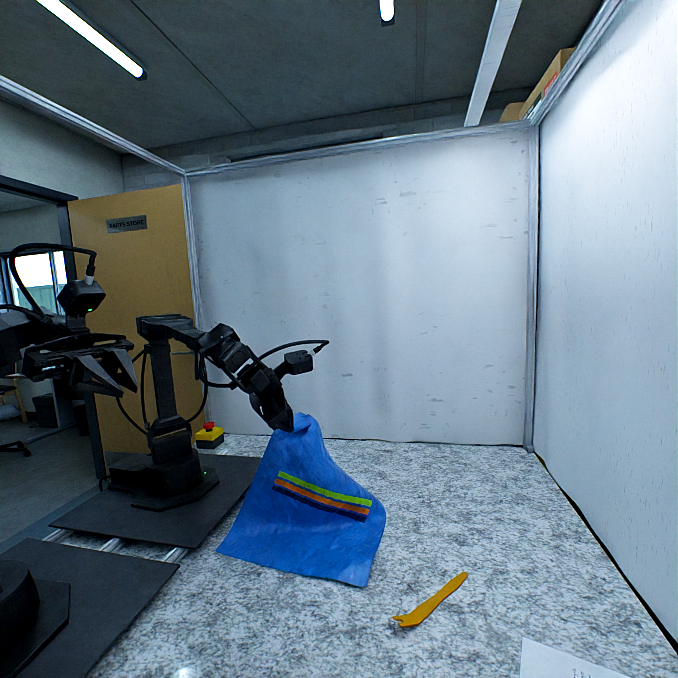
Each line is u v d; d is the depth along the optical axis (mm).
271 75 1912
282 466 710
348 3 1454
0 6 1340
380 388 1152
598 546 638
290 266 1157
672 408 468
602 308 635
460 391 1092
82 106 2084
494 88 2135
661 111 469
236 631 510
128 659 472
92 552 654
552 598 536
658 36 465
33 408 4242
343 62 1835
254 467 972
